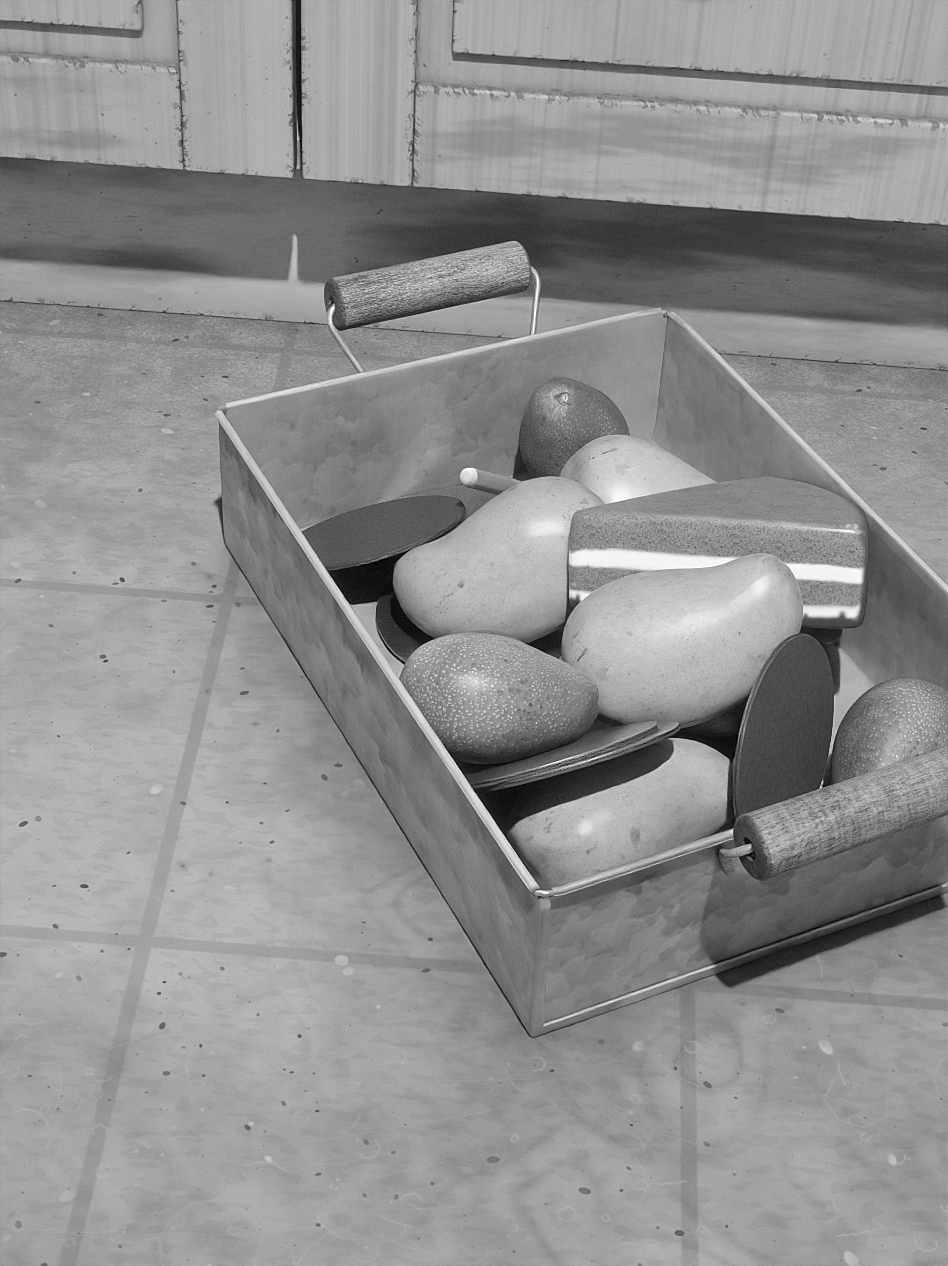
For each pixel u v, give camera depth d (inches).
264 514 41.49
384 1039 35.20
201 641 42.45
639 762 36.75
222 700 41.18
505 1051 35.13
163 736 40.36
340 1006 35.68
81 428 47.67
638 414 47.57
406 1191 33.01
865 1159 33.84
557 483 41.18
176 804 39.03
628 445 43.06
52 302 51.35
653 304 50.35
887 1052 35.47
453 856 36.44
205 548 44.66
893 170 45.47
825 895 36.71
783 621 37.41
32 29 44.91
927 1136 34.23
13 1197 32.61
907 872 37.40
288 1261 31.99
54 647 42.12
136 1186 32.86
